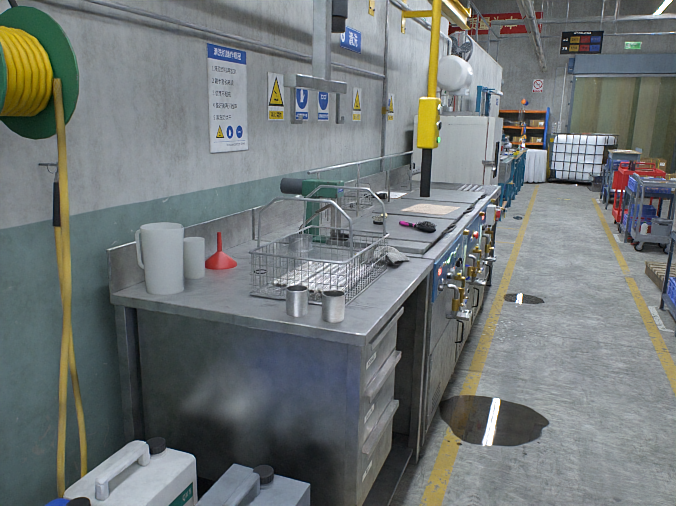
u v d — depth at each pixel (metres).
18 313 1.502
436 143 1.590
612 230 7.737
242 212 2.386
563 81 14.303
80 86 1.617
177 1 1.975
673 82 13.448
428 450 2.500
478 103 7.949
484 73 9.787
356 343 1.447
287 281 1.669
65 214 1.288
